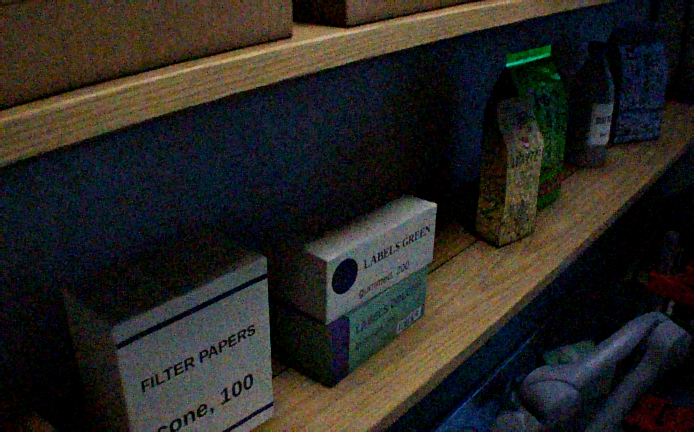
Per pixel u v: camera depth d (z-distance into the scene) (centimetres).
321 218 71.3
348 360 70.1
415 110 98.7
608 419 104.0
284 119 78.8
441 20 53.6
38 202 57.9
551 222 103.3
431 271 90.2
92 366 53.4
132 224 66.7
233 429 61.6
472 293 85.4
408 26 50.5
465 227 101.5
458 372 138.3
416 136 100.9
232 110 72.4
